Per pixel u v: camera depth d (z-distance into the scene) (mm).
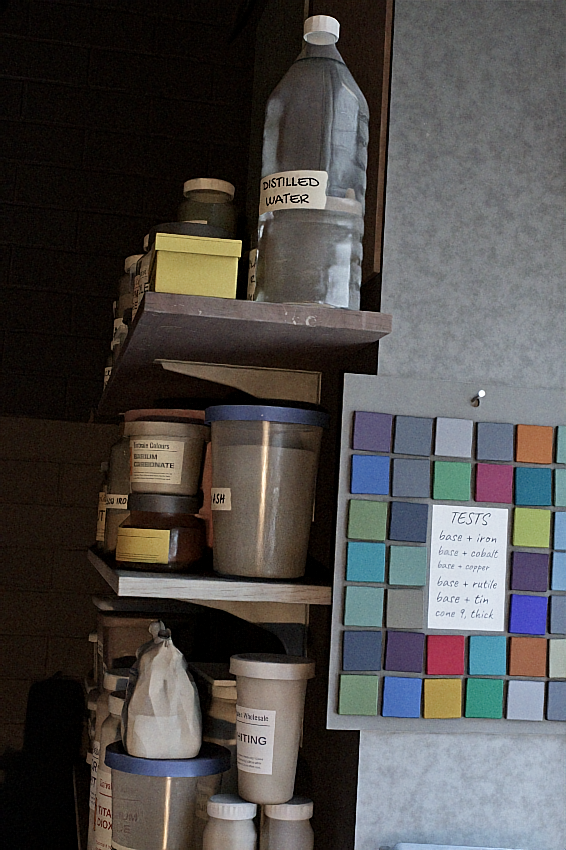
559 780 1112
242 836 1115
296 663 1122
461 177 1138
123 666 1535
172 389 1609
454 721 1091
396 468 1093
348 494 1088
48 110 2110
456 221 1134
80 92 2124
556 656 1109
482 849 1052
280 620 1325
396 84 1133
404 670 1080
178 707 1170
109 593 2067
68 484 2068
